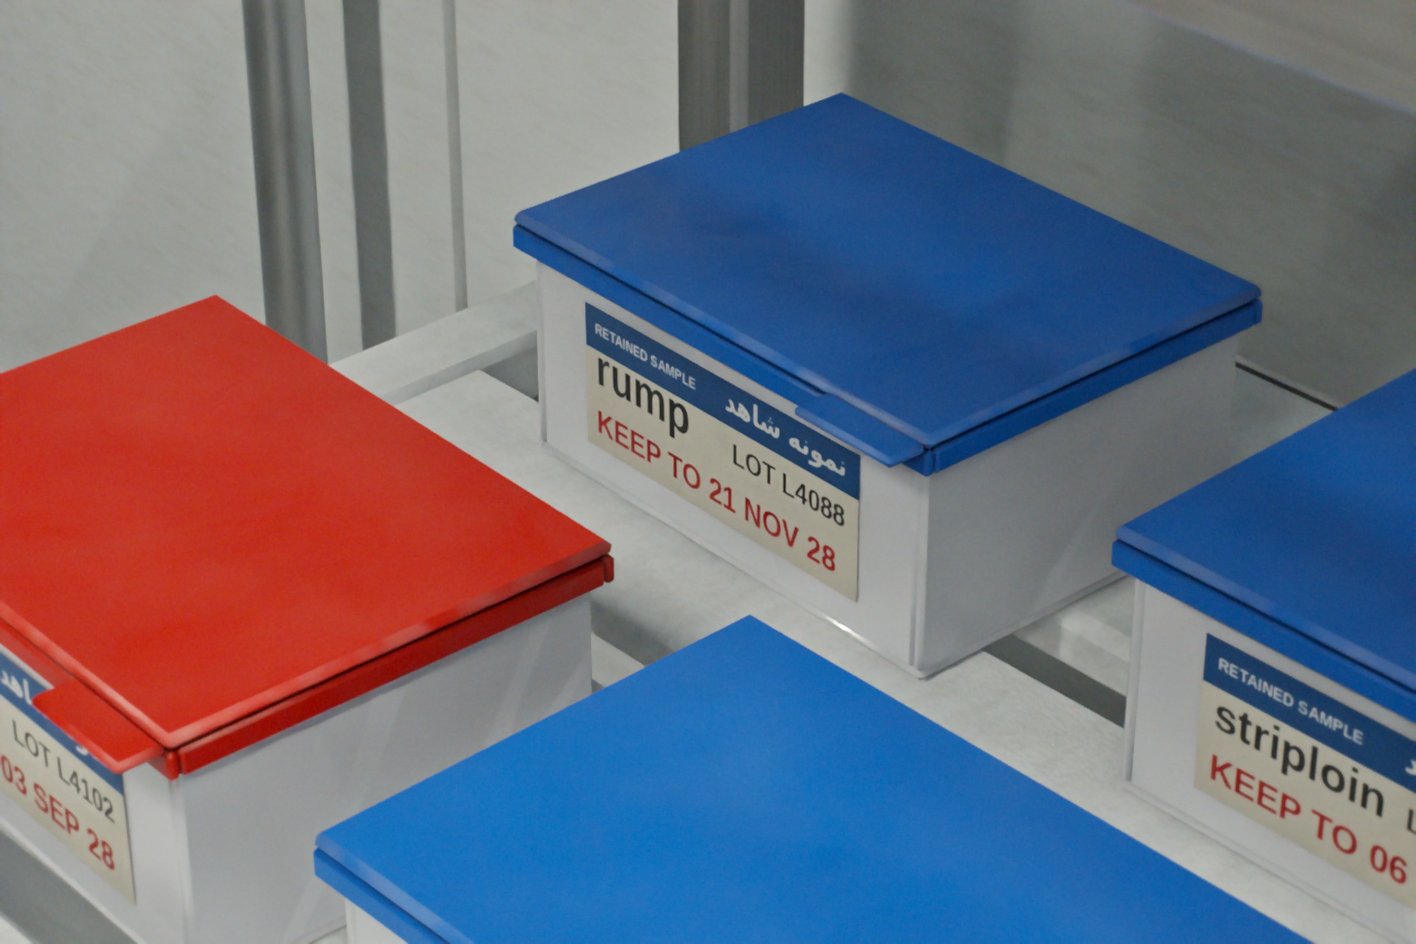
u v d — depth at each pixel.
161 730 0.706
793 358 0.840
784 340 0.848
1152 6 0.334
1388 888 0.753
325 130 1.454
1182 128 1.086
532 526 0.774
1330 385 1.077
